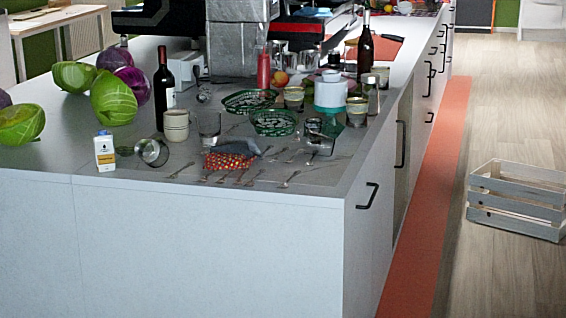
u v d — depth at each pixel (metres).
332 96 2.788
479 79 7.302
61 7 7.050
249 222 2.191
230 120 2.824
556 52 8.480
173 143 2.570
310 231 2.149
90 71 3.160
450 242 3.917
